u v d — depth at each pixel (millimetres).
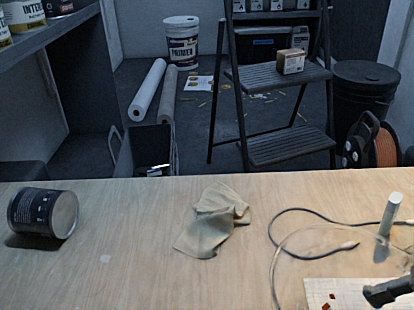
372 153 1108
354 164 1190
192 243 727
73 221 779
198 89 2322
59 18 1318
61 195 720
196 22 2538
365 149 1130
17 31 1086
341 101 1416
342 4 2313
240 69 1198
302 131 1271
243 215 786
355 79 1347
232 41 1027
